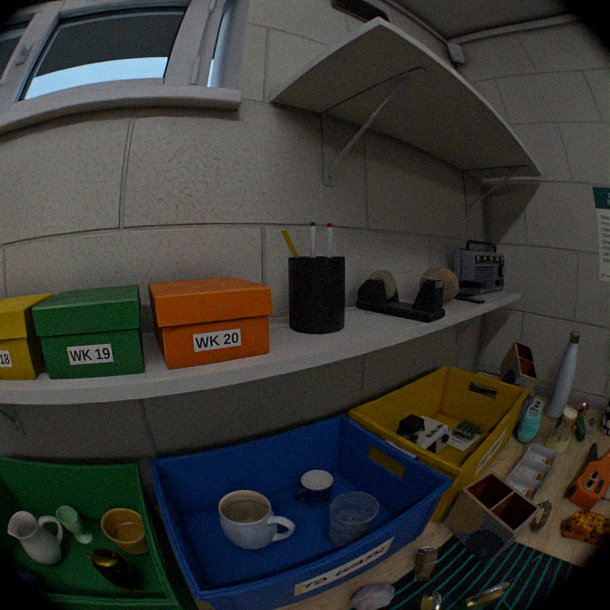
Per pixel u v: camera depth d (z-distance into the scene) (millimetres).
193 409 443
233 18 460
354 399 624
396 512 377
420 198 664
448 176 730
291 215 493
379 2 548
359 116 500
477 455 337
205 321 278
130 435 387
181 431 434
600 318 474
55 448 305
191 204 407
